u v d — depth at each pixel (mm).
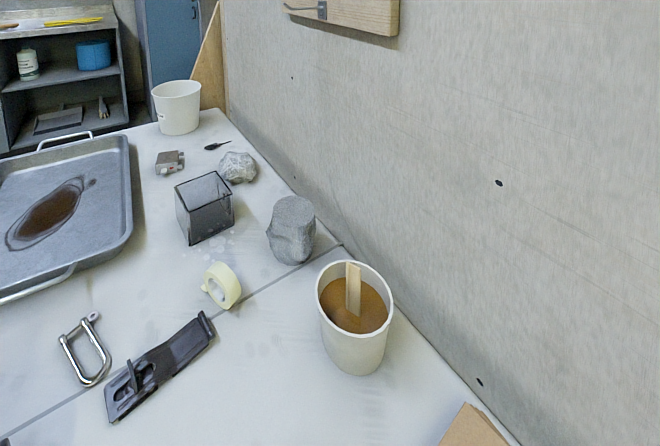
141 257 499
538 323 313
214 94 1075
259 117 855
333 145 577
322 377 350
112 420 316
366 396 334
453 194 378
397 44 428
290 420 317
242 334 392
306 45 620
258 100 849
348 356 345
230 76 1024
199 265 484
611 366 267
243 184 663
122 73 1986
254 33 827
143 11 2067
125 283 459
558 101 280
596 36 254
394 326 398
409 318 460
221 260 492
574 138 273
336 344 349
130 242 527
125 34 2445
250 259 493
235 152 777
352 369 349
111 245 482
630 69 240
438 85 381
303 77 642
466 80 350
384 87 456
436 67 381
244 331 396
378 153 480
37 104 2205
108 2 2356
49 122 2025
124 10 2421
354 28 468
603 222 262
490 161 337
